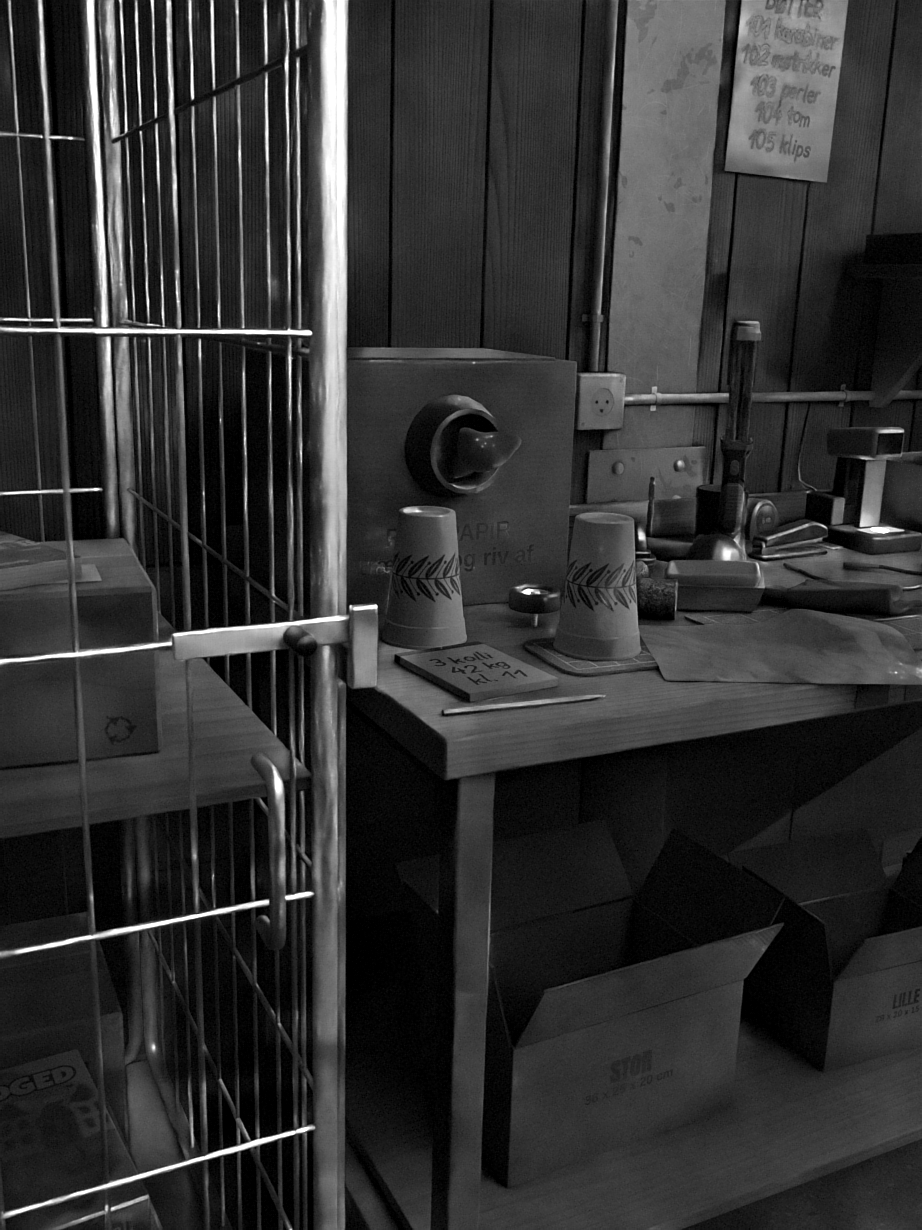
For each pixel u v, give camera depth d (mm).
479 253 1778
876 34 1990
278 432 1503
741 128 1915
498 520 1509
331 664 886
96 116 1444
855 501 1988
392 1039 1815
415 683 1218
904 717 2421
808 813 2367
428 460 1401
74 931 1569
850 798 2409
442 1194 1249
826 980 1740
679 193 1894
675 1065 1609
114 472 1556
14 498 1576
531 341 1850
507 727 1102
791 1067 1774
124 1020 1828
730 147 1915
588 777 2099
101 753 967
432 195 1725
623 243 1872
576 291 1862
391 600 1346
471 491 1431
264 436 1556
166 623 1363
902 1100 1708
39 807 881
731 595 1496
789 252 2021
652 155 1857
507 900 1761
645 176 1861
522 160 1771
